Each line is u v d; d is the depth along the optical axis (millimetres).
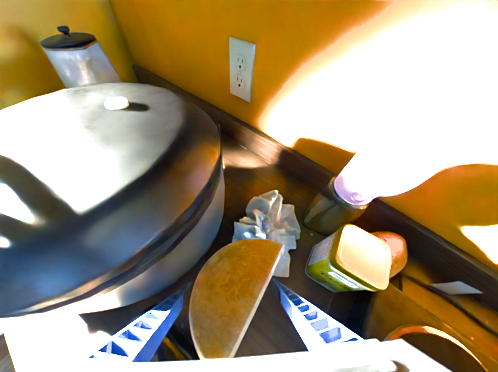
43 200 108
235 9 285
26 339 220
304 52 262
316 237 352
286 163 429
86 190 117
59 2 422
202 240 230
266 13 259
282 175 447
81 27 484
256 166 458
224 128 507
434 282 315
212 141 197
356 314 244
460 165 221
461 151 212
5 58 407
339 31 218
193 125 180
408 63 195
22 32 404
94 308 166
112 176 125
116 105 168
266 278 162
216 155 193
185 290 142
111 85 210
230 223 355
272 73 319
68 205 109
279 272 295
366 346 55
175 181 146
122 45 589
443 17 156
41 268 99
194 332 122
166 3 367
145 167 135
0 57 399
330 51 240
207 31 349
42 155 124
